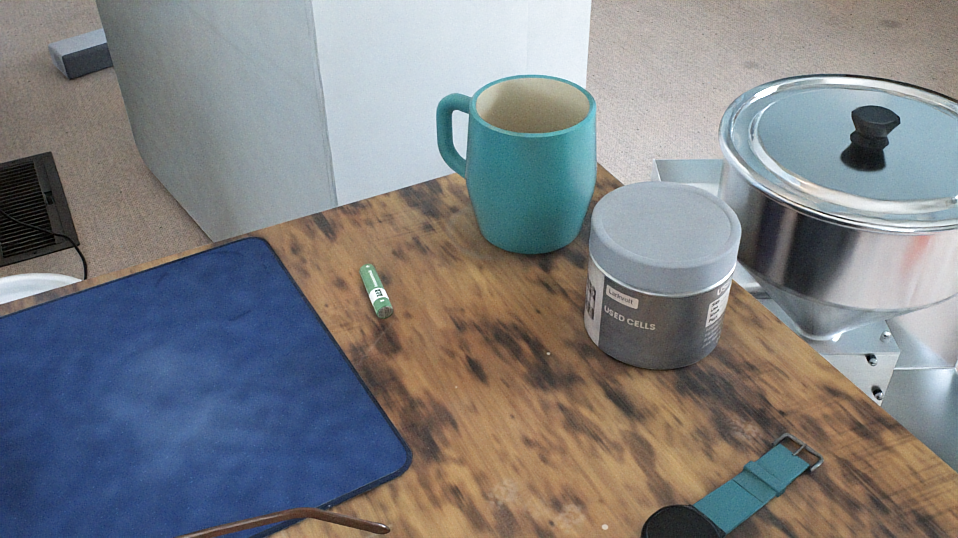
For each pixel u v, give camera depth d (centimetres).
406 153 108.1
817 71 205.2
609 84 201.9
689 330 51.2
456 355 54.1
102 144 185.6
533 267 60.3
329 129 99.8
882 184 88.7
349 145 102.5
